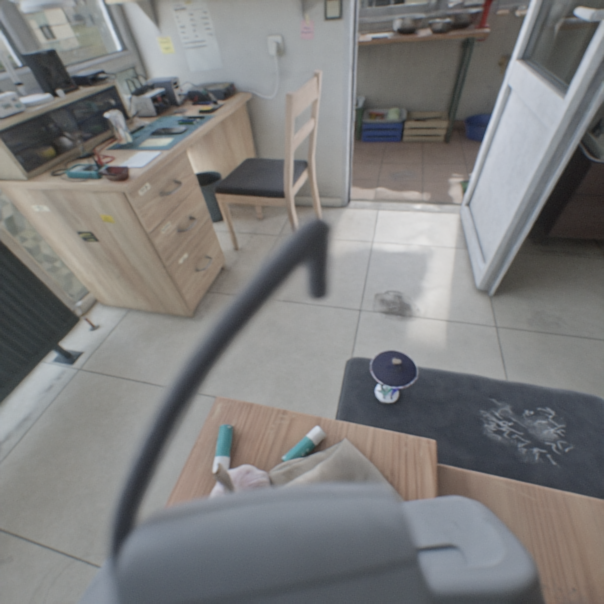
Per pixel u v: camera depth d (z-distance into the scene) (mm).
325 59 1617
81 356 1499
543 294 1513
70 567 940
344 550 63
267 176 1691
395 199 2249
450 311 1490
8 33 1212
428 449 312
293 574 62
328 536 64
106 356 1485
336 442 324
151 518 74
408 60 2773
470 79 2770
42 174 1174
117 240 1282
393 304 1552
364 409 742
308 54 1619
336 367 1333
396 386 630
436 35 2312
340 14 1466
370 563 62
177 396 66
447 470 328
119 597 62
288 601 60
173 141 1296
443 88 2864
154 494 1057
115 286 1559
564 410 706
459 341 1369
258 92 1811
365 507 69
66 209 1213
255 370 1358
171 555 64
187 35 1682
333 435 329
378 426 712
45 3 901
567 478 614
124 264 1398
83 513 1036
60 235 1349
